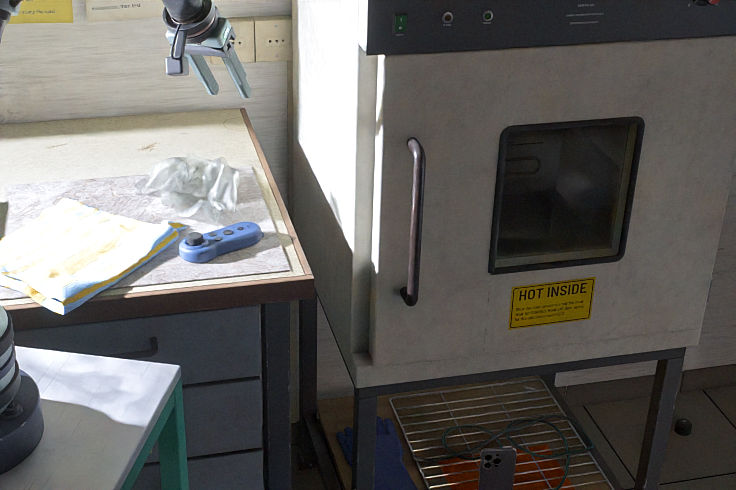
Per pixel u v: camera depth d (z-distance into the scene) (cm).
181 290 160.2
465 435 246.6
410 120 164.8
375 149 170.6
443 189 171.8
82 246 168.6
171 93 218.7
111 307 158.4
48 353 141.5
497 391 261.3
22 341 158.4
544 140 227.5
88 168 195.6
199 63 156.8
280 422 180.6
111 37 210.6
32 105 213.1
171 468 144.7
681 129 177.2
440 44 160.1
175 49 145.5
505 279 182.9
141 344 163.4
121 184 189.7
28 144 203.9
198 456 176.7
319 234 206.2
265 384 176.8
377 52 158.3
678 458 267.5
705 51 171.5
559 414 254.2
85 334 160.4
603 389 283.4
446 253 177.6
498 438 245.0
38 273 160.1
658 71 171.1
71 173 193.6
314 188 206.7
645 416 281.6
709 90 175.0
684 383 289.3
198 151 203.2
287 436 182.3
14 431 120.6
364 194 175.2
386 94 161.8
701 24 169.0
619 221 185.7
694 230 187.6
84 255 166.1
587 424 278.1
